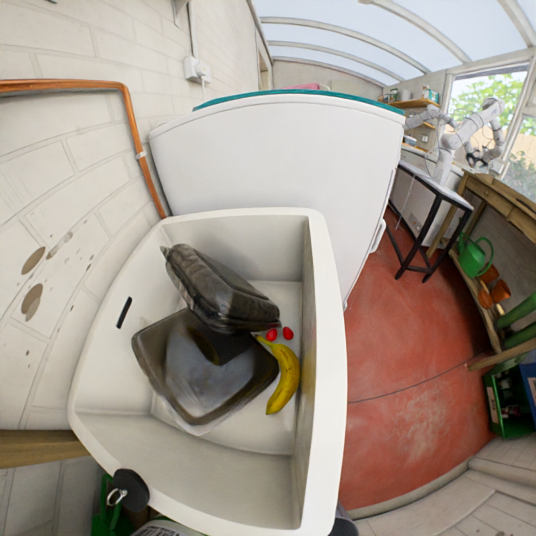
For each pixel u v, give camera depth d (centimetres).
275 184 30.5
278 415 22.0
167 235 33.1
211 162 26.5
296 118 19.4
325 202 32.6
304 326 28.5
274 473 9.2
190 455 9.5
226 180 30.0
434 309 72.3
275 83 144.5
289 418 21.4
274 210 29.3
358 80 114.7
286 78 134.9
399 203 133.9
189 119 18.1
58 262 7.8
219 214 29.8
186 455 9.2
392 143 19.1
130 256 23.8
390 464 20.3
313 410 9.9
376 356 62.2
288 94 15.6
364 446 31.6
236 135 22.3
